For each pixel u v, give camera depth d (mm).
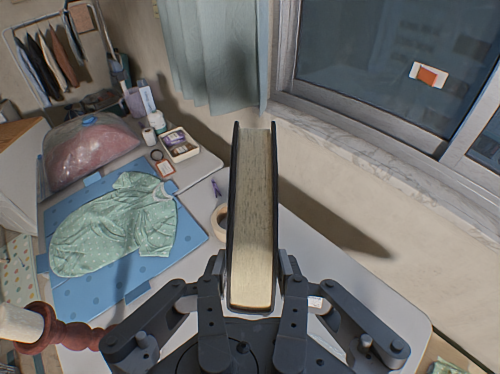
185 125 1325
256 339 75
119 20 1302
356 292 399
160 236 516
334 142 527
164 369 60
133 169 720
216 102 569
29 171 1112
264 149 163
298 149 671
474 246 338
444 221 384
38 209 601
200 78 591
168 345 343
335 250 478
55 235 513
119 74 1081
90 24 1570
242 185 158
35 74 1353
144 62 1329
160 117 826
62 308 372
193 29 486
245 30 470
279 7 501
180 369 60
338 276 430
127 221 552
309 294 105
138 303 402
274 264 135
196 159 753
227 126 937
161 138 846
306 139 622
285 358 58
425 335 307
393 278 594
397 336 64
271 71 662
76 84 1631
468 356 425
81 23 1507
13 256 1185
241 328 81
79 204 606
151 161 759
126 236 516
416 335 311
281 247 495
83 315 367
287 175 788
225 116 906
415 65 368
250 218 150
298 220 548
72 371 286
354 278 422
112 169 738
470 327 398
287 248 492
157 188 645
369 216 570
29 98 1707
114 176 698
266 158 161
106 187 659
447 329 473
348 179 570
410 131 449
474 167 335
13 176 992
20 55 1176
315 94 624
